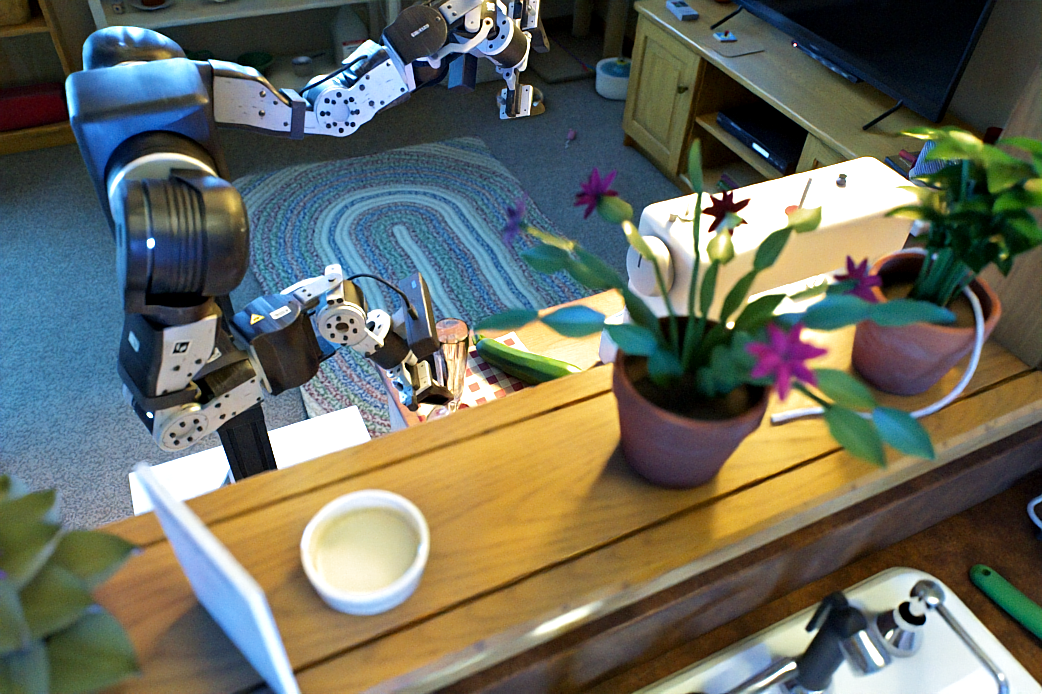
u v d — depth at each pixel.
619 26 3.509
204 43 3.237
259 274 2.452
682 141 2.759
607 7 3.802
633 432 0.542
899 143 2.116
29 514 0.431
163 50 0.844
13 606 0.374
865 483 0.591
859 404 0.466
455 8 0.954
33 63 2.988
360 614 0.495
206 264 0.656
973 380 0.670
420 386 0.954
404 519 0.533
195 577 0.452
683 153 2.796
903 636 0.684
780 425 0.623
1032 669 0.705
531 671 0.586
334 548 0.520
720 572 0.649
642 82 2.889
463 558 0.526
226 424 1.022
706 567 0.611
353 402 2.098
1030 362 0.683
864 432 0.418
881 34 2.147
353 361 2.208
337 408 2.076
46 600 0.391
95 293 2.379
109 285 2.408
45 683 0.365
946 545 0.795
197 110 0.722
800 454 0.603
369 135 3.123
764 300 0.539
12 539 0.406
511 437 0.603
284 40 3.369
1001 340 0.703
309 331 0.877
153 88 0.726
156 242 0.632
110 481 1.895
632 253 0.958
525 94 1.094
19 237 2.558
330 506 0.520
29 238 2.557
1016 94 2.124
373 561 0.515
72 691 0.370
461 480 0.572
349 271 2.493
